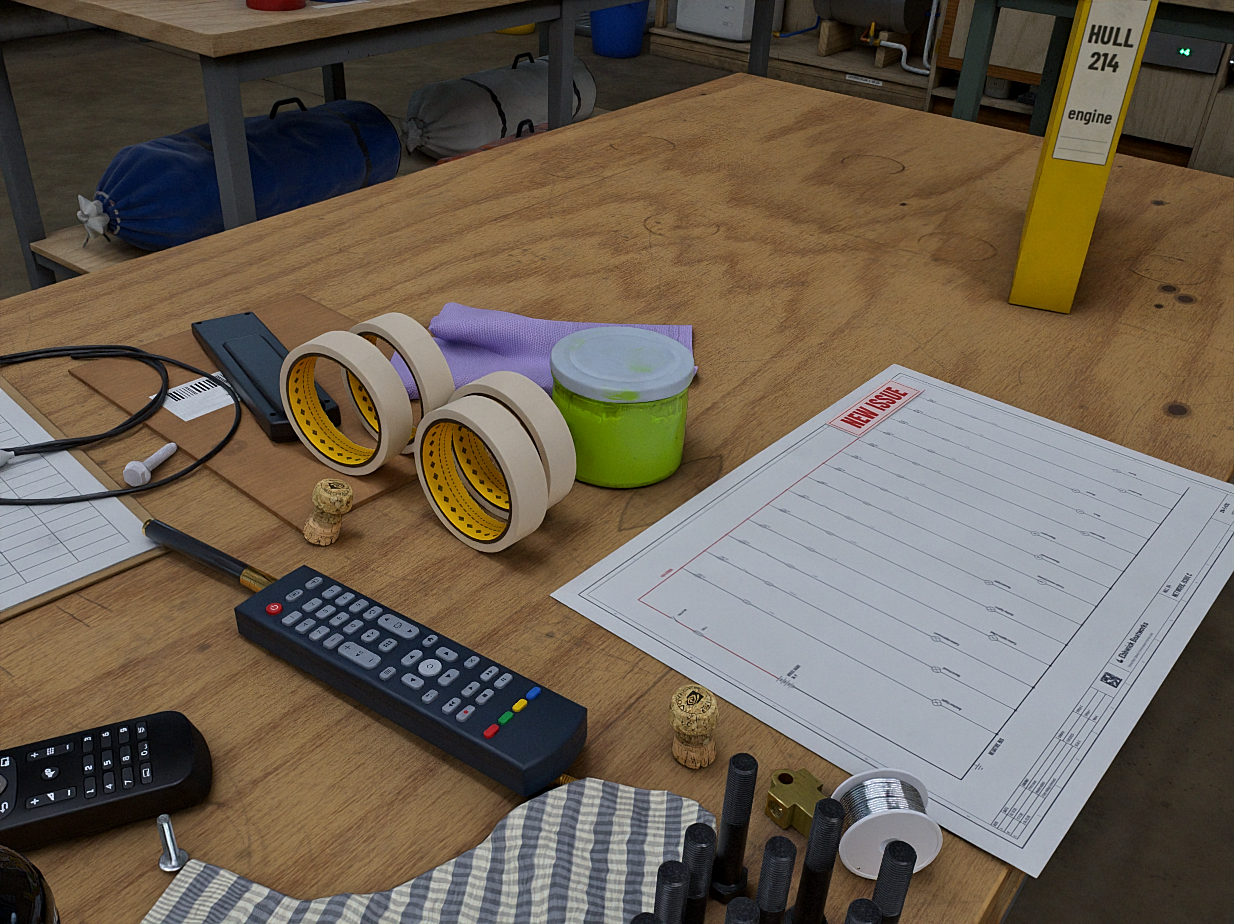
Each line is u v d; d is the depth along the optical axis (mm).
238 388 819
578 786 525
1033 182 1243
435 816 522
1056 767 562
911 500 762
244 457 766
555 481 683
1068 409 885
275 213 2716
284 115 2798
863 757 564
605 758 557
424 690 553
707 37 5235
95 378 849
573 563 689
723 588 673
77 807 490
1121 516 758
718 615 652
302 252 1083
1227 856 1521
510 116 3282
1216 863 1511
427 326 959
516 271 1068
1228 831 1558
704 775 550
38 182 3531
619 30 5240
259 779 536
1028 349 974
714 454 804
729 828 469
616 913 468
